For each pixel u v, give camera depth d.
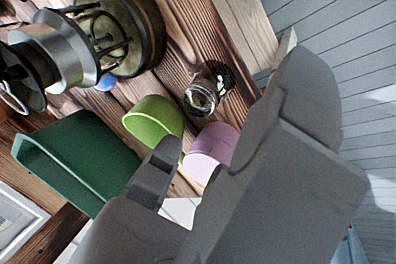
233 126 0.252
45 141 0.285
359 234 1.534
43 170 0.425
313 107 0.054
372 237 1.495
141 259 0.058
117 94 0.306
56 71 0.139
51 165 0.436
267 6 0.846
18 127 0.446
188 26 0.193
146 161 0.146
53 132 0.299
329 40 0.833
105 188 0.328
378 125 0.970
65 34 0.139
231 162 0.055
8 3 0.274
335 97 0.062
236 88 0.216
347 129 1.046
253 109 0.063
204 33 0.191
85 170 0.314
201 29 0.190
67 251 0.481
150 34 0.186
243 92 0.215
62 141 0.302
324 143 0.052
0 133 0.421
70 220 0.485
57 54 0.134
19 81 0.148
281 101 0.054
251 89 0.211
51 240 0.449
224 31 0.193
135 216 0.082
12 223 0.460
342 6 0.750
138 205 0.092
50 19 0.138
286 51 0.606
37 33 0.130
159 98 0.236
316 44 0.861
